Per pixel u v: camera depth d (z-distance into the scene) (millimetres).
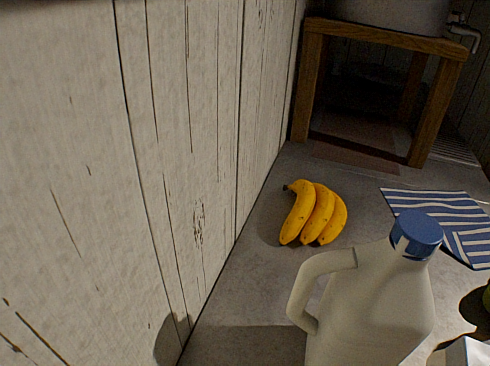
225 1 260
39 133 112
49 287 133
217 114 314
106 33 134
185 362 350
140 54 168
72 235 144
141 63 172
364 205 632
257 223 568
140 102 181
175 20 193
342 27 631
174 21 192
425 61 891
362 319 232
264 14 382
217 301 429
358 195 659
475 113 1573
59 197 131
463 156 824
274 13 429
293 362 360
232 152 398
